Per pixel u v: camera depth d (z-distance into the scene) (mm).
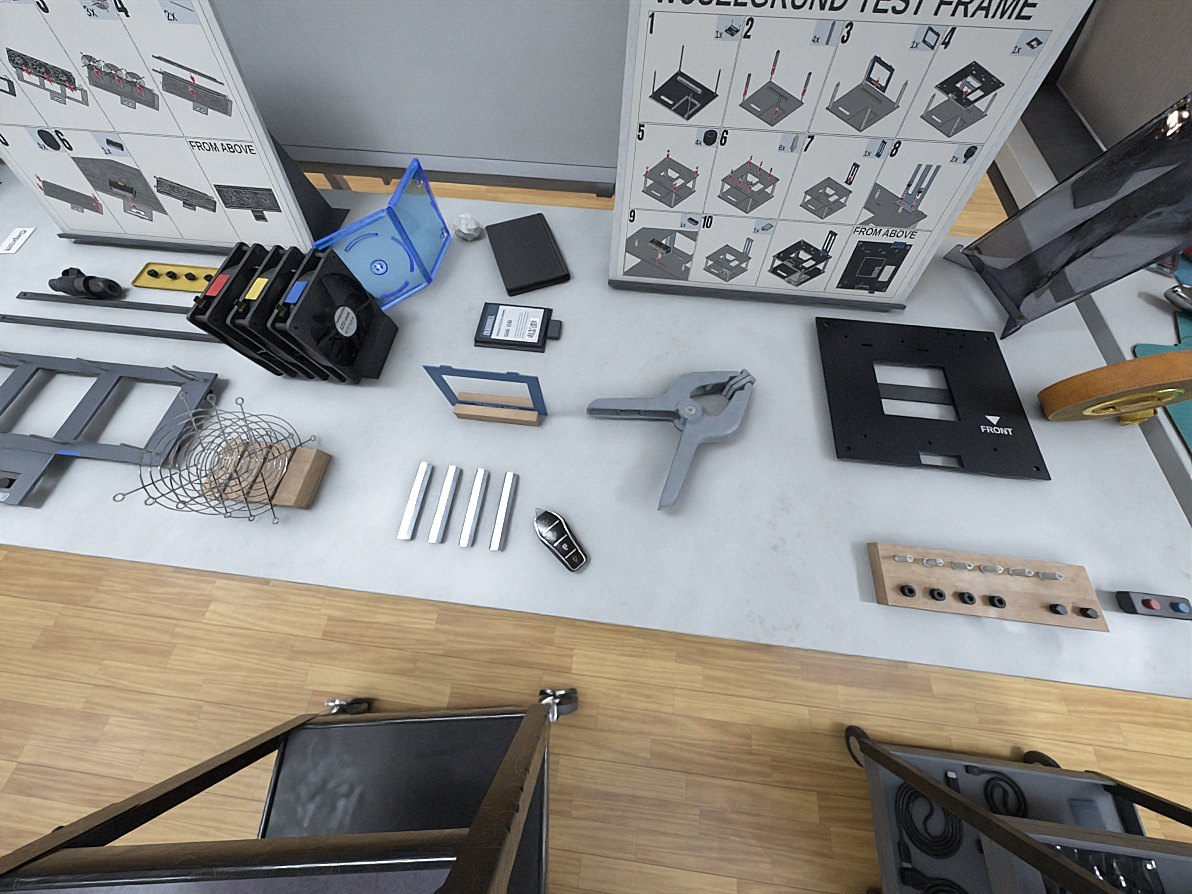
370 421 462
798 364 493
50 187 534
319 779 828
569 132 540
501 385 482
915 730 1015
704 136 420
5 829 940
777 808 951
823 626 370
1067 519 411
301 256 422
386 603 1145
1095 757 990
